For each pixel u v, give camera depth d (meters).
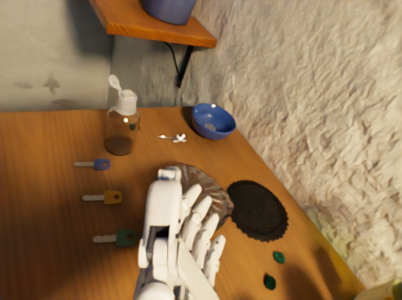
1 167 0.310
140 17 0.519
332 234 0.417
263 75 0.495
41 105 1.344
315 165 0.426
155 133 0.456
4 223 0.267
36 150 0.345
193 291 0.139
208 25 0.619
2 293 0.227
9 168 0.313
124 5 0.537
